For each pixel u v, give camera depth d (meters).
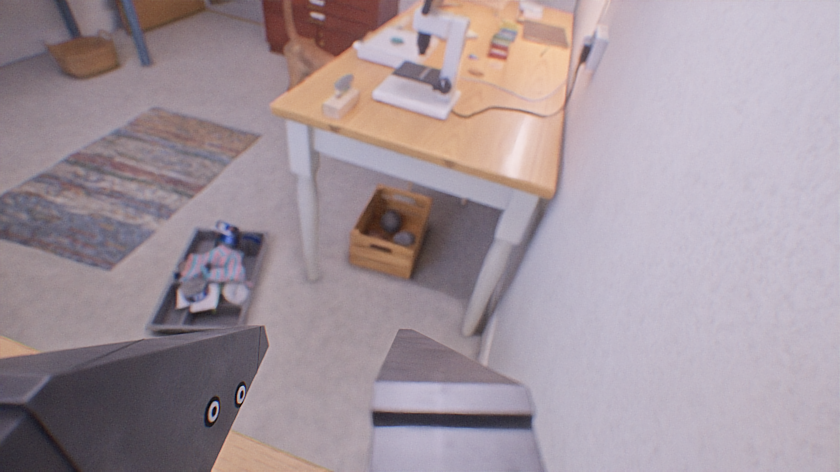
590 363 0.466
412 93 1.156
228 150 2.122
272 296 1.520
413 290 1.645
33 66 2.432
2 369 0.066
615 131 0.685
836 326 0.190
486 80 1.394
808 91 0.259
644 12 0.756
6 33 2.371
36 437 0.061
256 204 1.867
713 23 0.437
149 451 0.087
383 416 0.060
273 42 3.037
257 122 2.368
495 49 1.630
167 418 0.093
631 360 0.373
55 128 2.040
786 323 0.218
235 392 0.128
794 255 0.228
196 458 0.106
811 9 0.283
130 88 2.422
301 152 1.162
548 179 0.997
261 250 1.606
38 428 0.062
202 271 1.420
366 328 1.483
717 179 0.330
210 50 2.968
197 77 2.646
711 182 0.338
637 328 0.382
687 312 0.311
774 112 0.286
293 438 1.180
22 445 0.059
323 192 2.002
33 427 0.061
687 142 0.405
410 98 1.131
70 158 1.893
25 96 2.199
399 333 0.135
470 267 1.787
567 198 0.897
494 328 1.401
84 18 2.749
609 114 0.767
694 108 0.415
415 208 1.864
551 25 1.992
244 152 2.139
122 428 0.079
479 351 1.486
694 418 0.265
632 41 0.775
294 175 2.064
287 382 1.295
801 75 0.271
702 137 0.378
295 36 2.105
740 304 0.257
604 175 0.664
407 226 1.904
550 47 1.780
